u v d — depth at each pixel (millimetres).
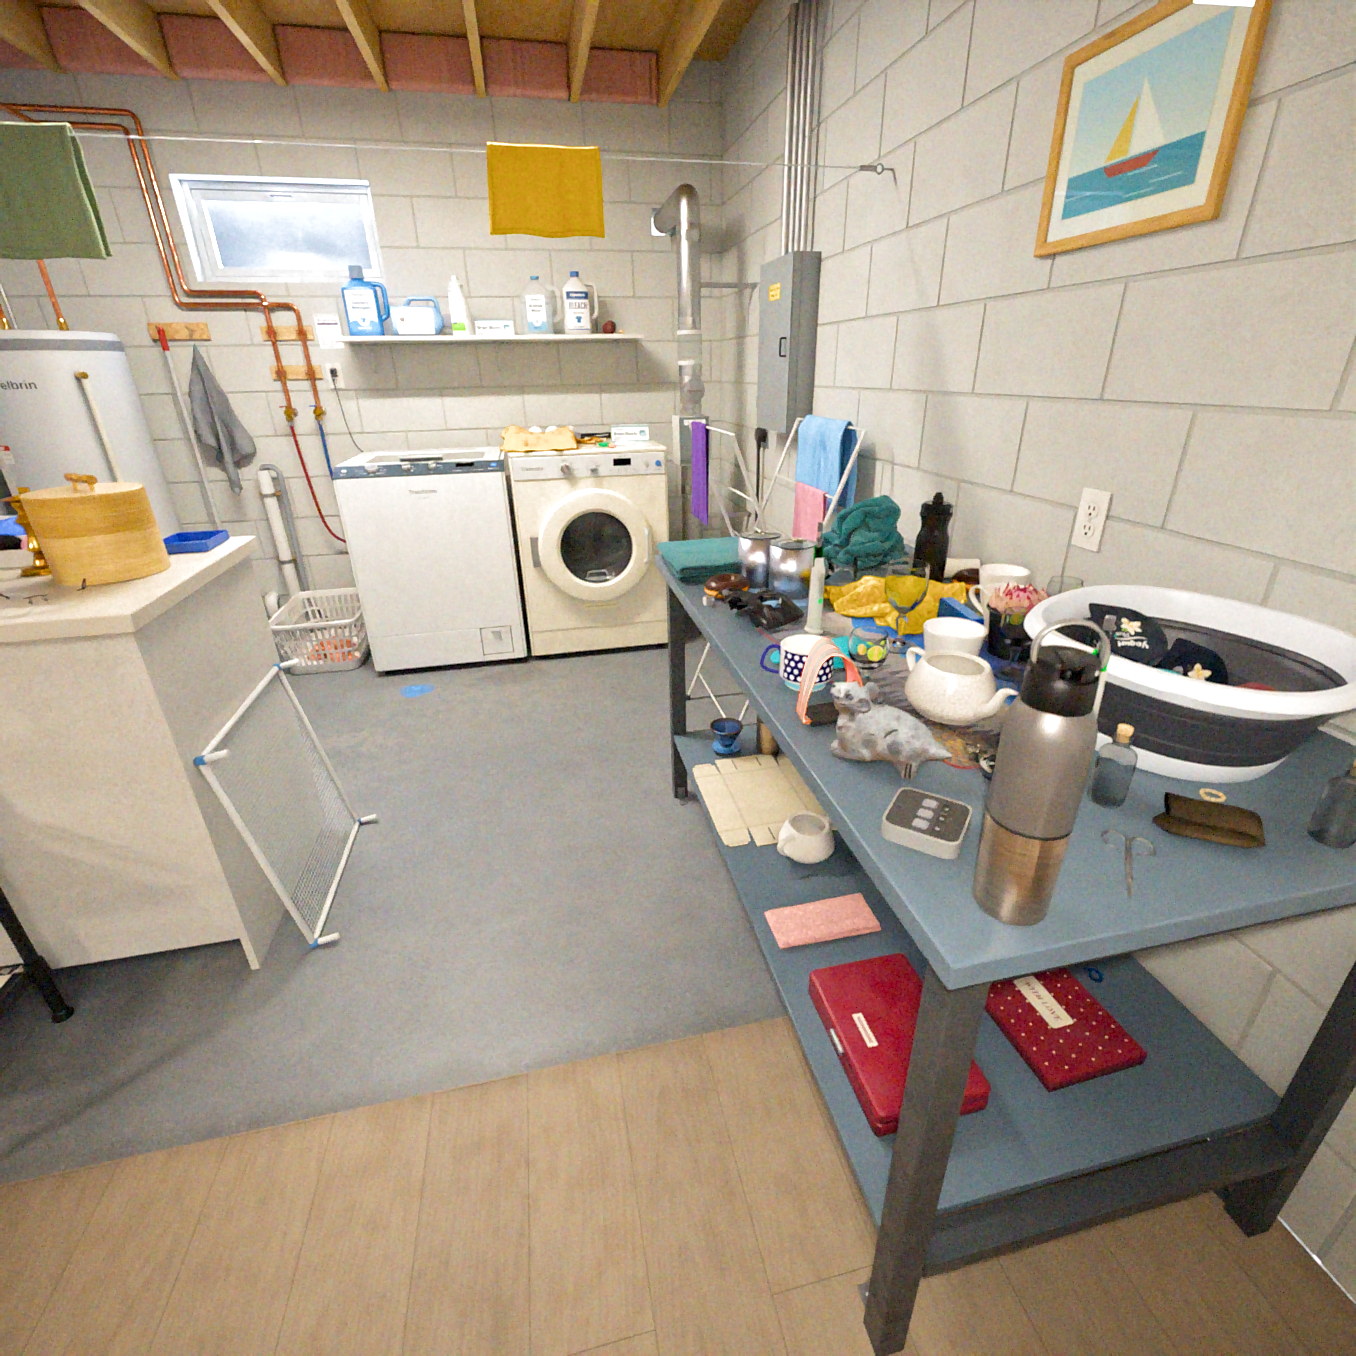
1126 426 1223
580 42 2505
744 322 3210
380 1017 1470
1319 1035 935
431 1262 1063
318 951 1641
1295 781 842
